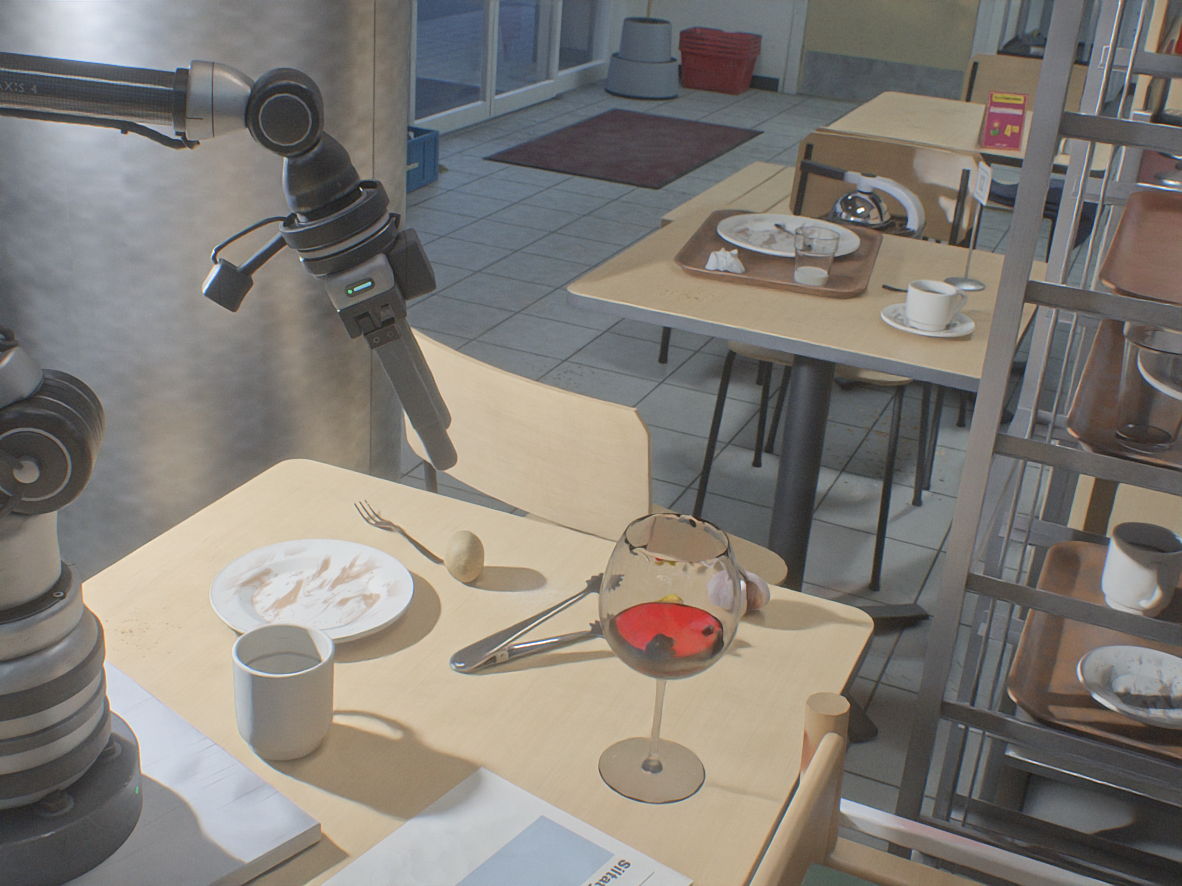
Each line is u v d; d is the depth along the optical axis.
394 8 1.898
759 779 1.157
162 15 1.675
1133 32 8.710
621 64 7.881
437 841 1.051
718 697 1.261
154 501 1.927
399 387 0.902
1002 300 1.205
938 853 1.082
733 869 1.055
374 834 1.062
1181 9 3.064
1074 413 1.327
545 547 1.492
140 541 1.951
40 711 0.928
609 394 3.882
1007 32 7.821
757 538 3.165
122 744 1.037
